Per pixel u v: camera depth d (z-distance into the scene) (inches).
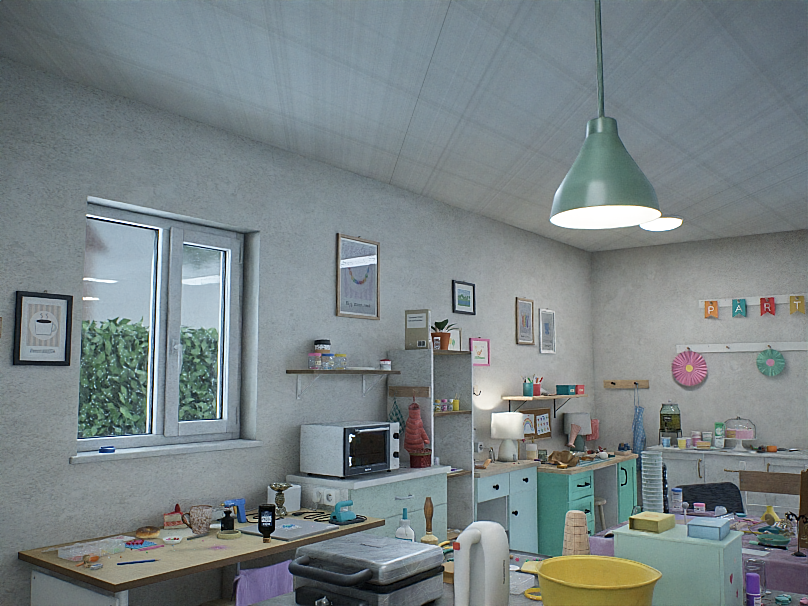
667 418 236.47
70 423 108.45
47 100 108.37
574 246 257.10
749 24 93.76
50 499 105.30
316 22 93.97
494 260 211.82
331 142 142.76
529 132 136.75
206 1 88.44
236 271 140.25
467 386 174.35
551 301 240.03
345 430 134.68
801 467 207.10
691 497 142.54
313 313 151.17
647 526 56.82
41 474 104.49
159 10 90.53
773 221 214.37
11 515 100.74
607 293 263.31
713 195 183.79
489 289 208.59
